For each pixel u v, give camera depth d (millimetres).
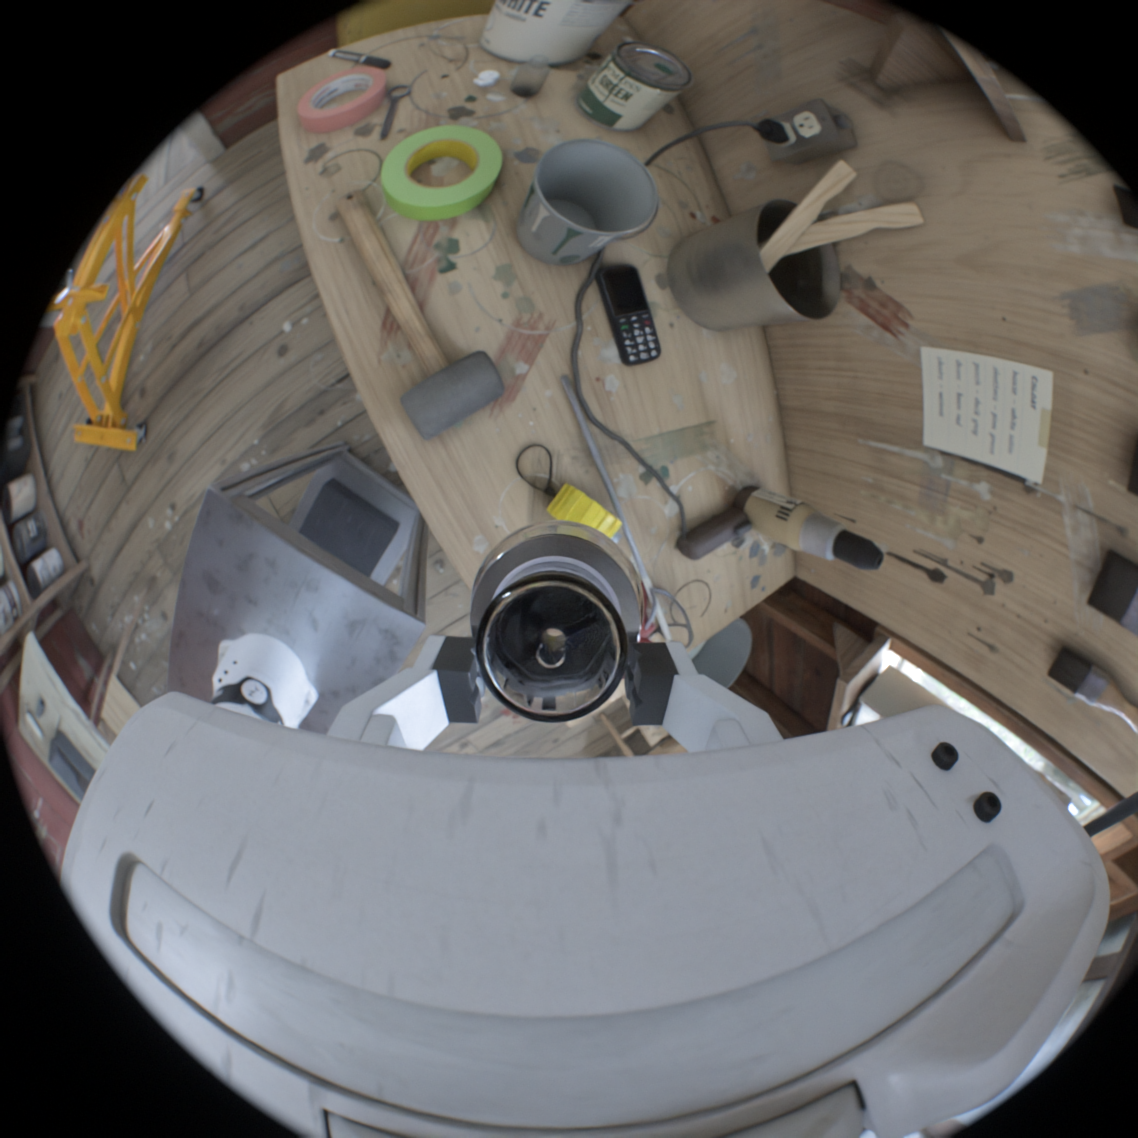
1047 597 259
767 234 324
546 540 101
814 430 519
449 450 372
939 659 510
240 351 583
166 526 612
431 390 291
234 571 317
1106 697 164
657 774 51
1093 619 193
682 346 440
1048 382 161
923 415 336
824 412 480
